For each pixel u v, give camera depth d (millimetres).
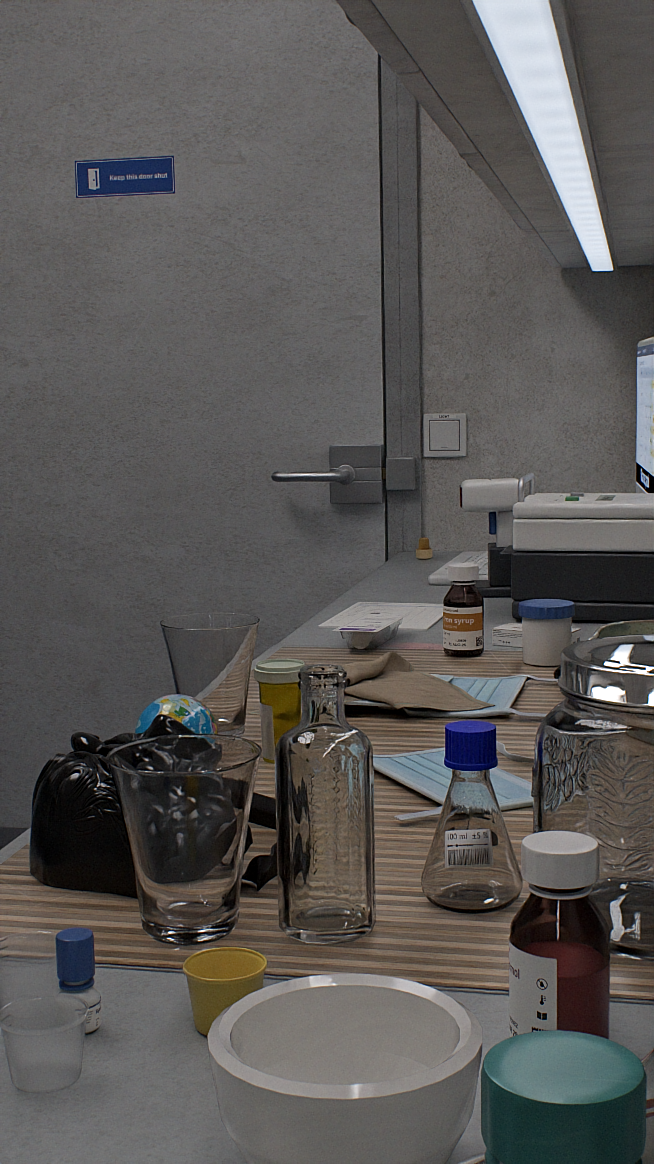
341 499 2768
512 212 1745
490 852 894
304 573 2834
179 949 852
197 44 2736
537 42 768
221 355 2809
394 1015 637
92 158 2808
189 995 793
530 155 1280
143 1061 717
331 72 2693
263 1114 554
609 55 883
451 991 795
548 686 1548
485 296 2706
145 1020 763
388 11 766
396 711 1447
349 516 2800
